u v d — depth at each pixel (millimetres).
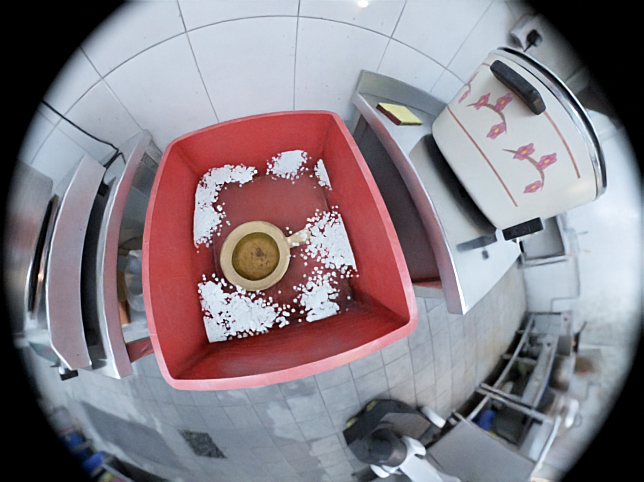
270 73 168
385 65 174
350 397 621
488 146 120
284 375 156
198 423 405
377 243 254
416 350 739
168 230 200
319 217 316
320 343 216
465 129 141
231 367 168
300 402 575
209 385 131
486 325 894
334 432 548
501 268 205
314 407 579
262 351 216
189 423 386
